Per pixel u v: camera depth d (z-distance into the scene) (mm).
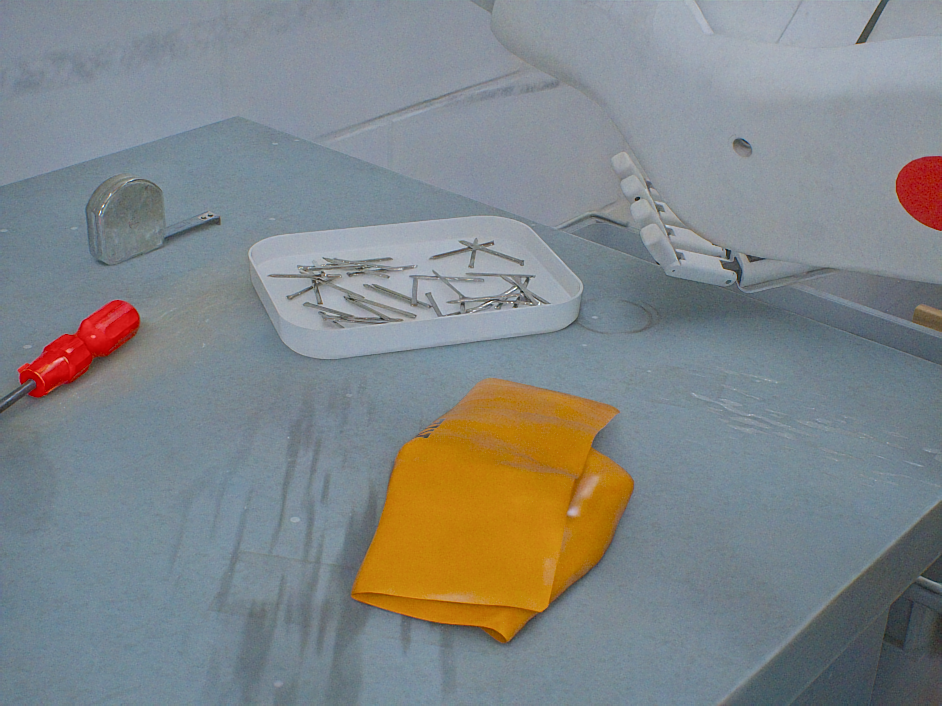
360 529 748
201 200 1112
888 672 1143
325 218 1092
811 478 808
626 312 977
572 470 738
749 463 819
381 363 901
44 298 958
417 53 1434
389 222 1091
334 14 1331
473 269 1011
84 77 1146
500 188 1612
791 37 485
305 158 1197
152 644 664
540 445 752
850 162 469
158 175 1151
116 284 981
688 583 720
